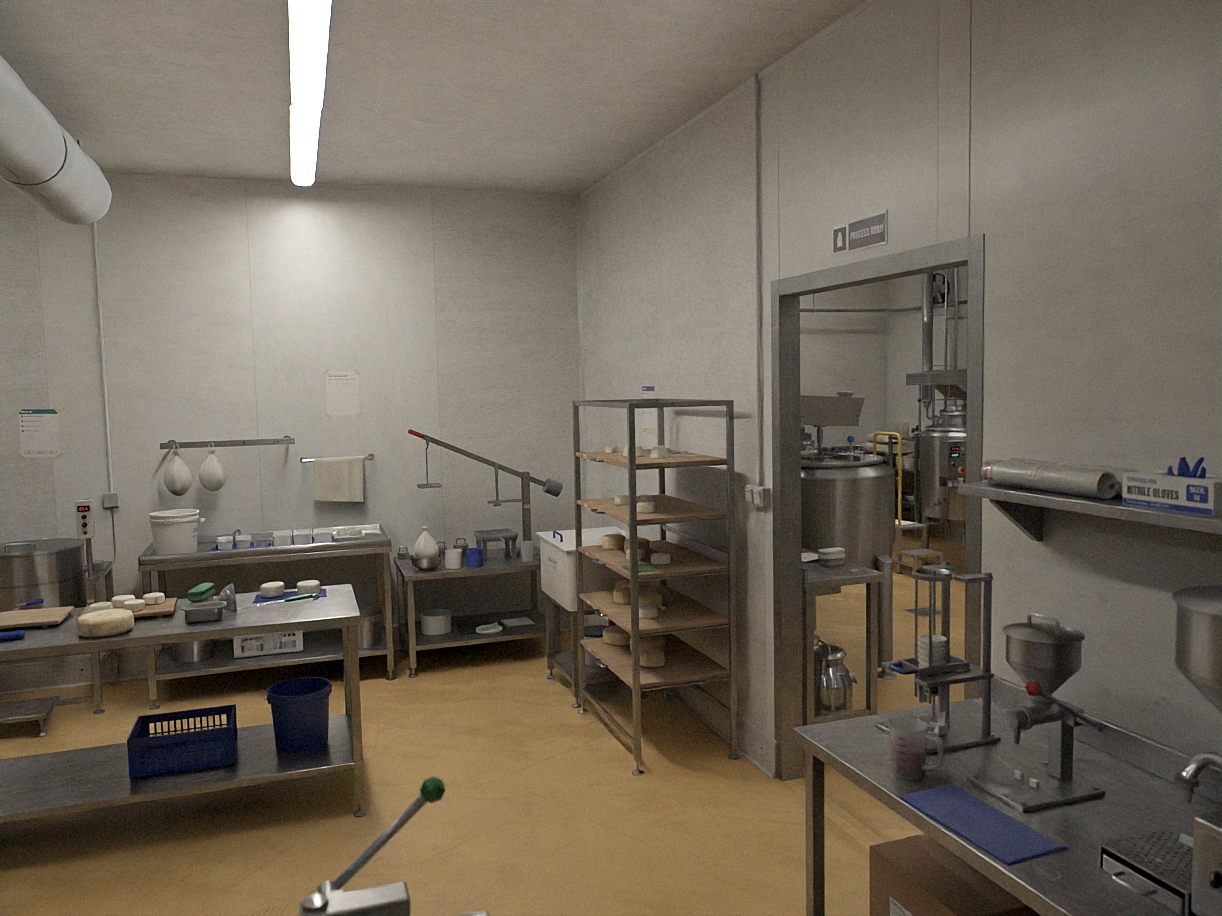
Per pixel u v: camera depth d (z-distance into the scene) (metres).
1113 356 2.411
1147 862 1.774
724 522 4.659
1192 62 2.166
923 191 3.096
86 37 3.528
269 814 3.987
